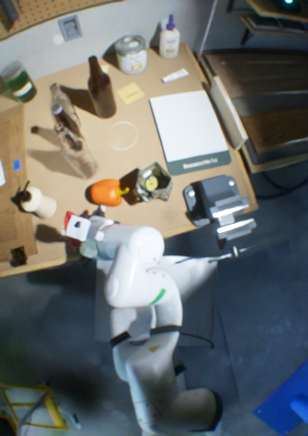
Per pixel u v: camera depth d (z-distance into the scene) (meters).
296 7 0.475
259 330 1.483
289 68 0.928
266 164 0.839
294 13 0.497
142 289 0.411
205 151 0.766
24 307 1.501
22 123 0.742
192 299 0.846
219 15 0.753
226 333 1.483
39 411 1.301
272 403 1.320
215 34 0.866
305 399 1.214
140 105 0.816
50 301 1.518
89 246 0.549
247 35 0.880
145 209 0.740
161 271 0.466
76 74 0.851
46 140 0.788
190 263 0.874
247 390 1.375
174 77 0.828
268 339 1.465
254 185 1.700
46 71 0.836
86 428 1.286
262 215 1.655
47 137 0.791
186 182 0.759
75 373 1.406
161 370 0.343
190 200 0.732
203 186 0.683
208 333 0.818
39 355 1.425
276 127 0.849
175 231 0.727
